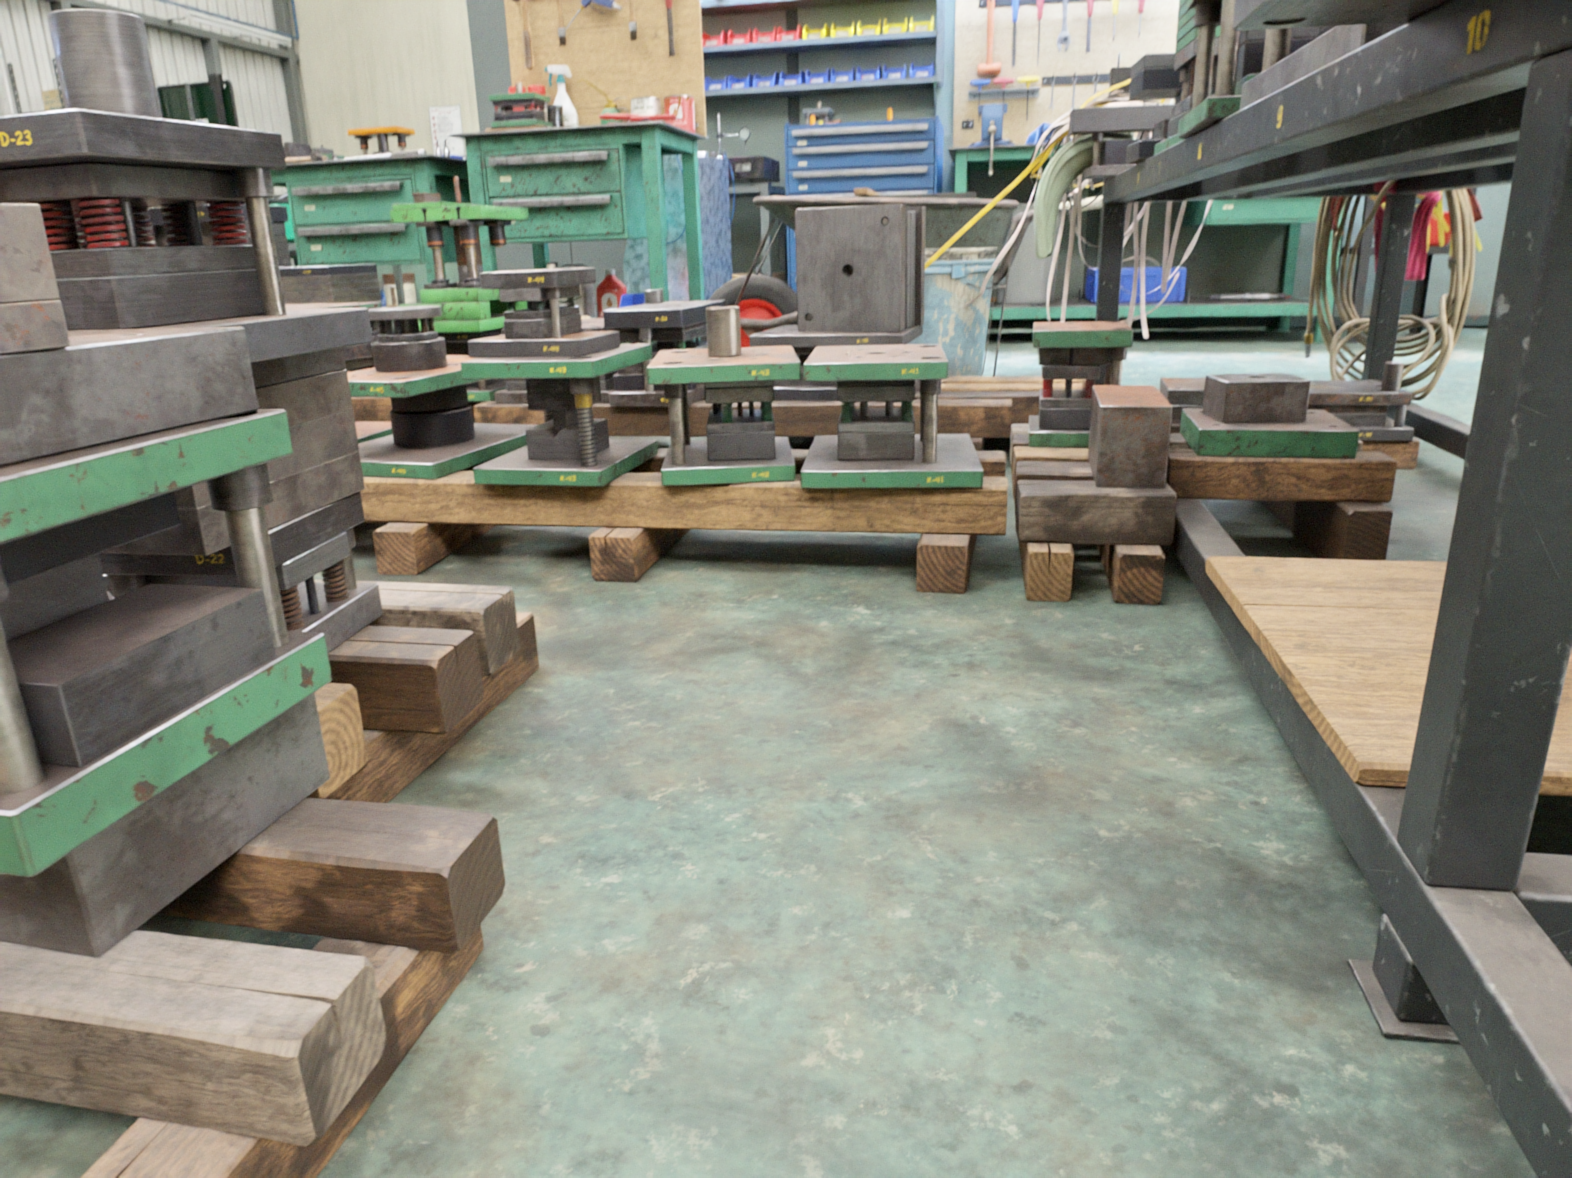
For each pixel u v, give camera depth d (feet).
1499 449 1.713
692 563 5.269
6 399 1.525
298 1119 1.591
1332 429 4.700
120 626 1.822
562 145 11.207
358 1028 1.719
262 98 30.079
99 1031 1.620
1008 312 15.512
